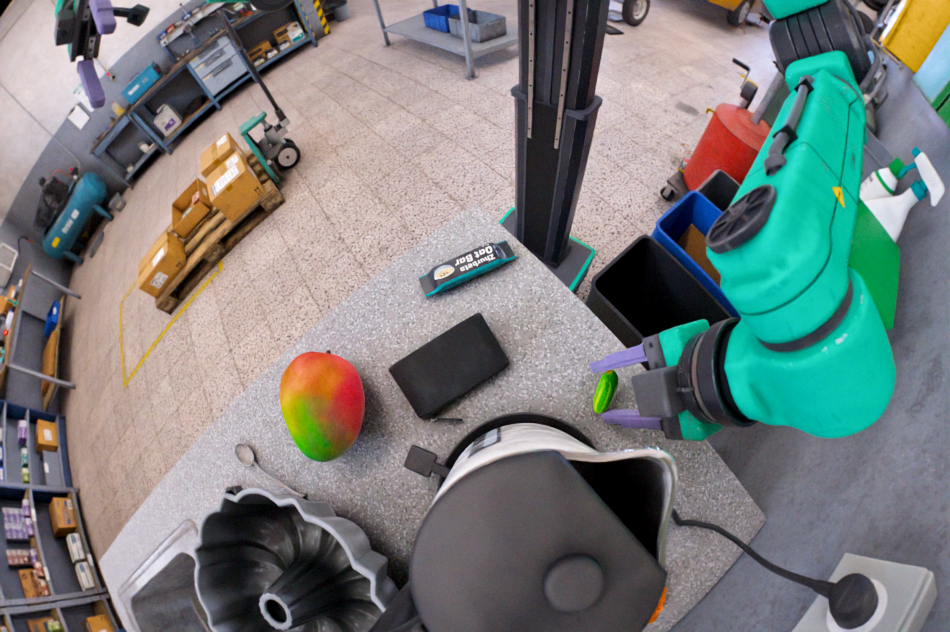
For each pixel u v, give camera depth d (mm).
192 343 1469
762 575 203
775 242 83
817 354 83
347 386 304
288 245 1611
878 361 68
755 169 121
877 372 68
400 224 1570
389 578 263
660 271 859
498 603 101
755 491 330
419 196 1625
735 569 245
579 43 413
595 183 1569
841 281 74
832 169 82
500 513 116
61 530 787
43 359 1326
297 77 2503
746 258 99
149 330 1555
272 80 2621
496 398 350
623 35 2309
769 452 368
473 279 401
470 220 432
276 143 1657
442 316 388
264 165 1588
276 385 375
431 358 333
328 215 1651
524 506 116
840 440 236
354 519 314
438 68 2149
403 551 300
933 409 110
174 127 2356
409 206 1606
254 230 1697
